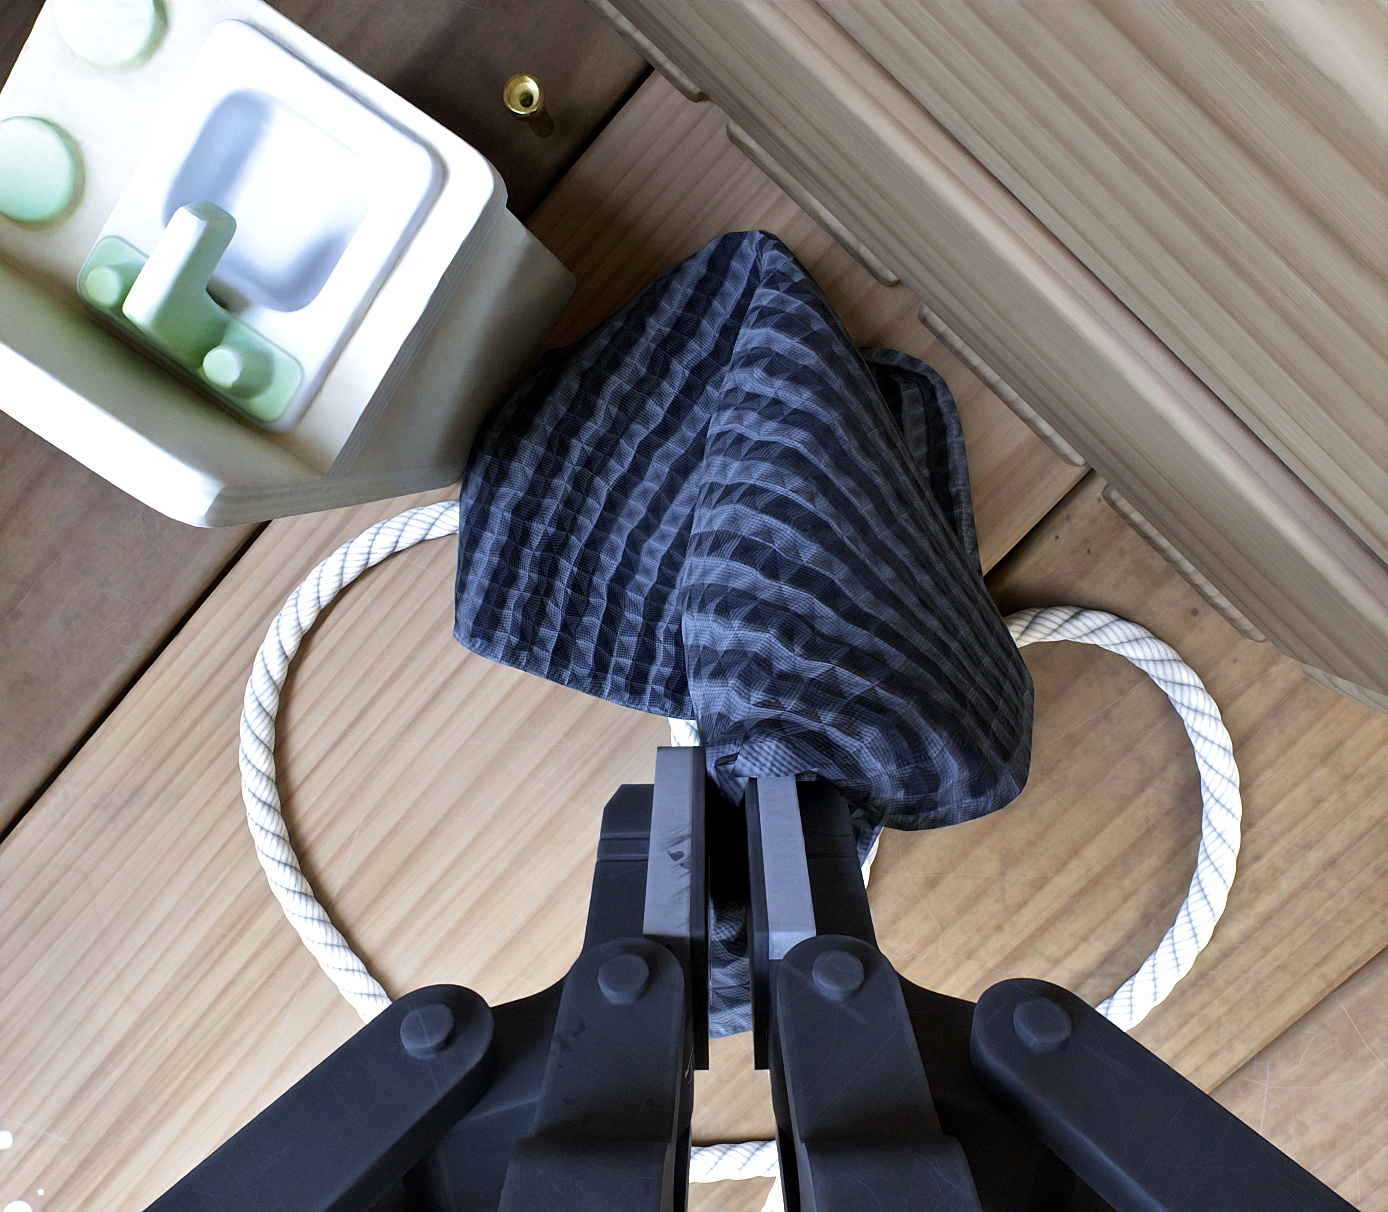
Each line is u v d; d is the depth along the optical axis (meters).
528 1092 0.088
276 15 0.159
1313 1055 0.273
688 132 0.246
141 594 0.275
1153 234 0.118
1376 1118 0.275
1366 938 0.267
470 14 0.245
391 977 0.288
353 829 0.281
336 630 0.273
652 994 0.092
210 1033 0.295
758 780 0.123
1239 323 0.119
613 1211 0.068
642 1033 0.088
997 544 0.257
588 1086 0.083
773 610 0.147
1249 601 0.220
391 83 0.249
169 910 0.289
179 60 0.161
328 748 0.278
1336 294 0.099
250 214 0.173
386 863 0.282
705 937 0.105
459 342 0.193
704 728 0.136
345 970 0.279
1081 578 0.257
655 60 0.236
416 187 0.158
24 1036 0.299
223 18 0.159
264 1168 0.077
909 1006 0.095
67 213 0.165
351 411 0.168
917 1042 0.091
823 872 0.113
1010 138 0.126
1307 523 0.166
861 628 0.147
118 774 0.284
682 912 0.103
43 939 0.294
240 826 0.284
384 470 0.198
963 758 0.135
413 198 0.158
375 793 0.279
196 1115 0.300
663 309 0.232
